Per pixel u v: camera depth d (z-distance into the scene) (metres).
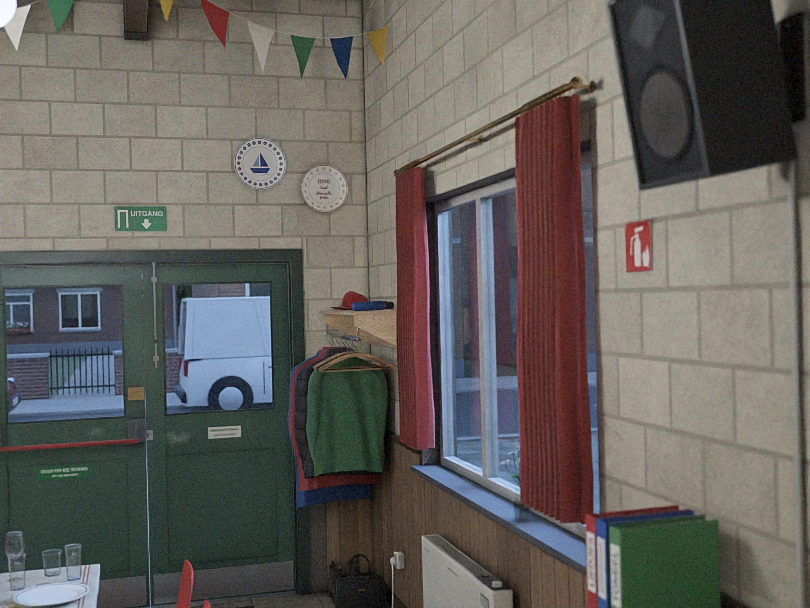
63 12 4.216
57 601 3.528
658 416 2.748
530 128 3.289
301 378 5.469
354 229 6.067
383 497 5.833
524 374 3.372
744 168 1.971
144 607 5.778
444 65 4.532
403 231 4.855
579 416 3.095
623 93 2.180
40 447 5.483
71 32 5.594
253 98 5.891
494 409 4.409
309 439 5.387
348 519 6.040
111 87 5.656
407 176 4.773
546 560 3.512
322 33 6.016
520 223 3.403
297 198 5.965
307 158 5.983
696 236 2.541
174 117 5.756
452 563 4.193
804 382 2.144
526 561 3.693
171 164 5.751
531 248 3.299
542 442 3.250
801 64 2.113
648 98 2.103
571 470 3.094
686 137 1.984
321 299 6.007
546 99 3.201
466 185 4.318
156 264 5.742
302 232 5.973
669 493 2.700
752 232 2.310
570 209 3.094
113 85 5.659
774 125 2.007
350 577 5.553
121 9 5.673
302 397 5.460
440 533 4.742
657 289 2.740
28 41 5.527
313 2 5.998
